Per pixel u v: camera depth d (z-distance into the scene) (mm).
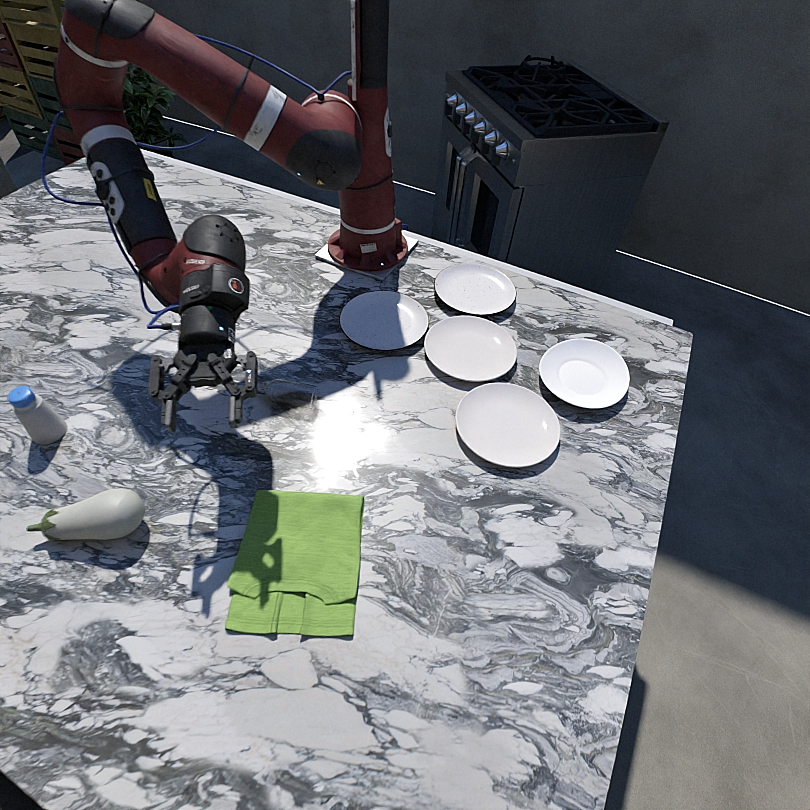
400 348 1044
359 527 791
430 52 2678
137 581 727
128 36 705
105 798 559
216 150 3530
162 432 899
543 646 703
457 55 2627
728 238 2628
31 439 872
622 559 793
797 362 2434
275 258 1255
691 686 1466
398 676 668
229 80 774
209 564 751
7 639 661
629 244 2910
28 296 1117
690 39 2130
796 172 2279
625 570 782
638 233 2841
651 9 2121
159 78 756
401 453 901
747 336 2538
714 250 2705
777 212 2433
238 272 685
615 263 2884
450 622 718
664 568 1707
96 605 700
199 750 599
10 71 2939
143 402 941
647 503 862
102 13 684
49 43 2590
